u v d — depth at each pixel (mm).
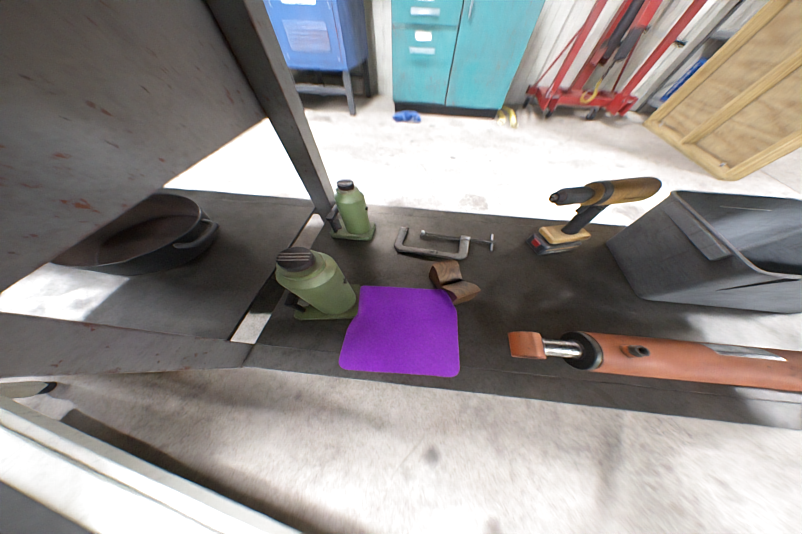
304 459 462
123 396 523
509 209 1020
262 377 556
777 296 407
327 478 446
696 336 459
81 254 515
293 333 439
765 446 498
